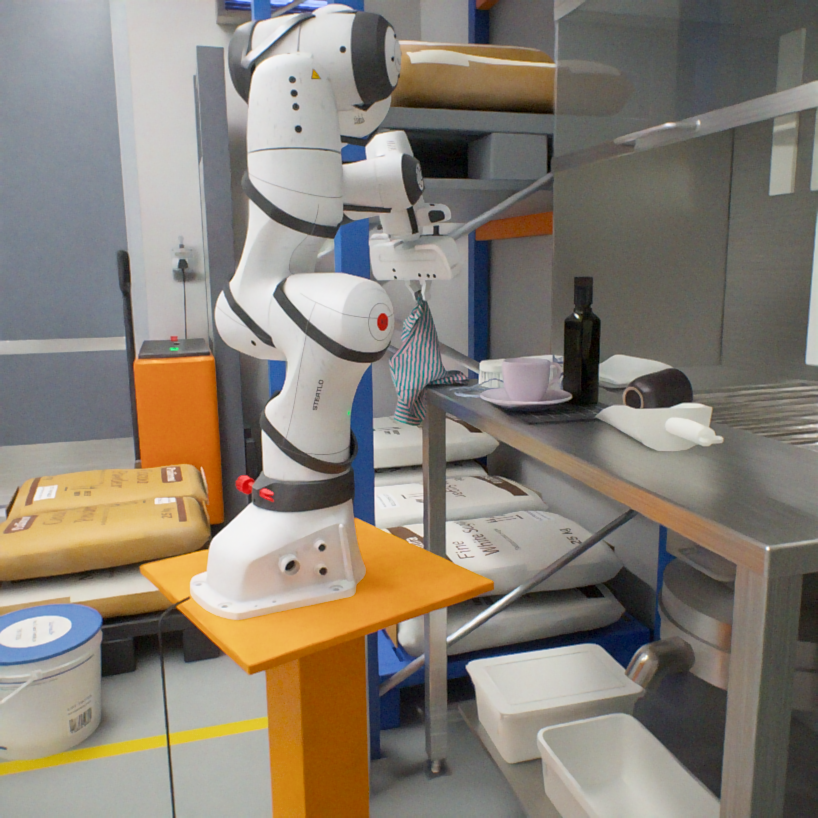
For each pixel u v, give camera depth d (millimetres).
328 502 939
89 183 3517
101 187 3534
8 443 3603
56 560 2043
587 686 1526
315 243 935
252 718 1934
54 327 3576
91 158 3502
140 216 3500
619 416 1029
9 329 3523
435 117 1658
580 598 1997
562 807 1322
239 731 1880
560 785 1313
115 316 3644
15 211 3449
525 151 1730
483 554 1930
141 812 1604
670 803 1308
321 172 877
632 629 2058
